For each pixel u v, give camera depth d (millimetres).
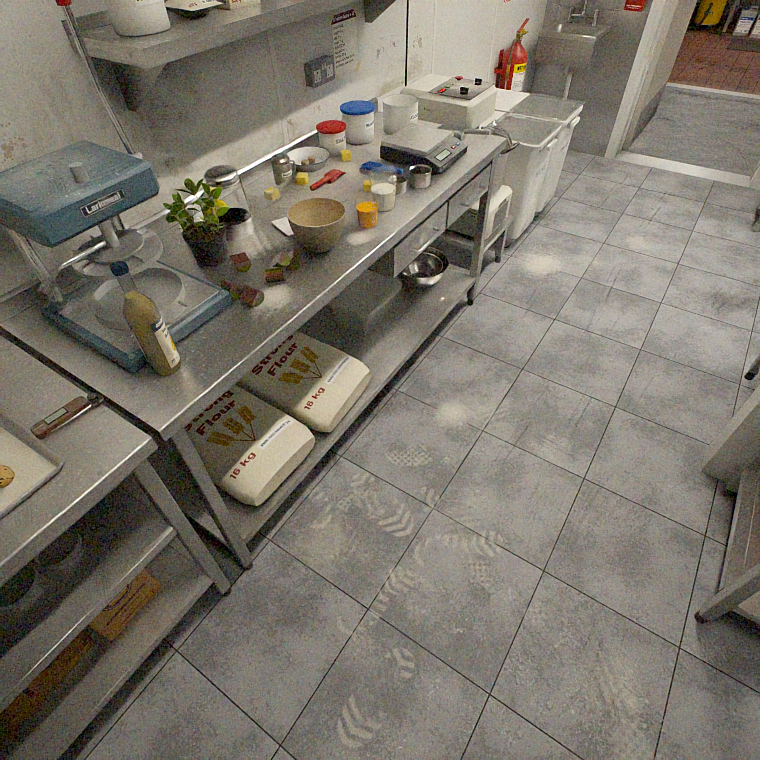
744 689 1483
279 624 1643
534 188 2914
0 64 1146
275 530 1874
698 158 3991
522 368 2426
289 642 1605
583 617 1633
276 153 1955
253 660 1571
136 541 1276
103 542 1277
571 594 1685
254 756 1403
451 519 1886
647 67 3629
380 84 2362
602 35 3418
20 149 1246
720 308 2699
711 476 1984
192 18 1315
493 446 2112
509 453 2086
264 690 1514
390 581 1731
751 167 3856
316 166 1931
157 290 1348
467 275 2633
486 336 2593
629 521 1861
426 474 2026
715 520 1855
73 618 1149
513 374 2400
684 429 2147
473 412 2243
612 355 2471
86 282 1475
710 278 2887
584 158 4048
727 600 1464
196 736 1439
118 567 1230
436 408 2266
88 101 1332
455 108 2289
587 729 1426
